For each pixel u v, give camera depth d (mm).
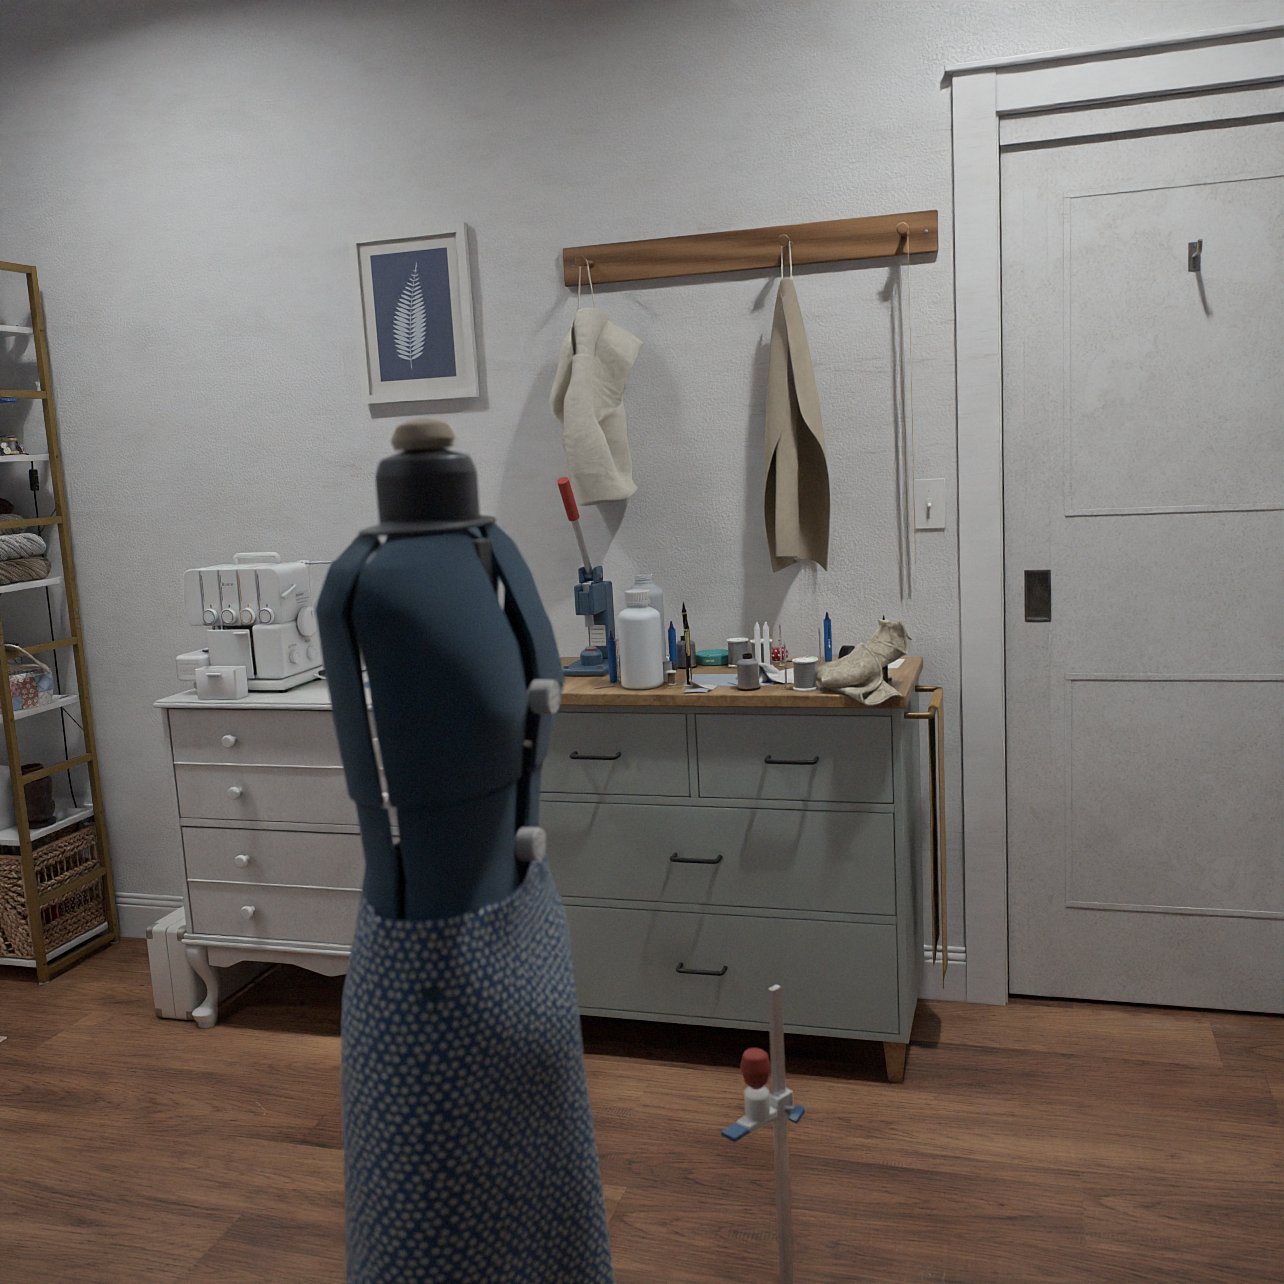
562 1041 1315
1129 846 2870
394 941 1215
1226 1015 2865
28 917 3381
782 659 2897
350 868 2891
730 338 2923
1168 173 2625
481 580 1249
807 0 2754
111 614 3558
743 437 2952
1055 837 2916
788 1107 1712
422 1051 1211
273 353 3275
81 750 3667
